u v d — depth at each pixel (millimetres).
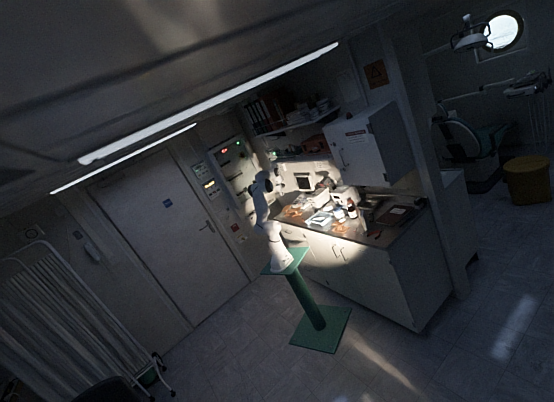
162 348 3272
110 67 295
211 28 329
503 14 3351
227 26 351
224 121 3336
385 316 2281
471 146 3164
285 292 3311
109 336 2518
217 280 3553
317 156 2288
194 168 3242
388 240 1808
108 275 2922
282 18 459
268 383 2353
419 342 2100
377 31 1589
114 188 2882
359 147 1804
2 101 250
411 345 2107
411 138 1795
